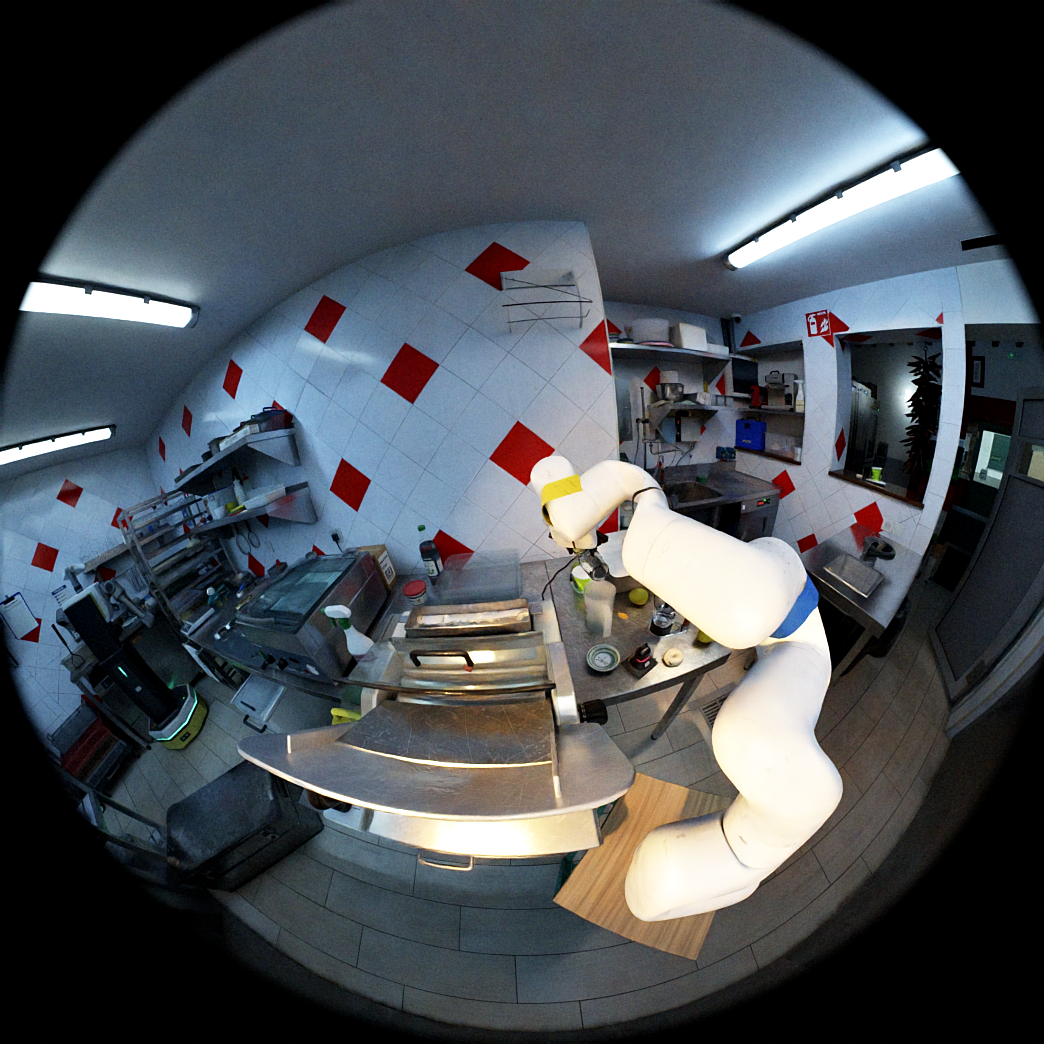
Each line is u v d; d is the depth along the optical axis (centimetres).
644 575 21.5
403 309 76.5
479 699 40.6
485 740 26.1
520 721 31.1
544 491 38.0
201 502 92.0
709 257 73.6
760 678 11.3
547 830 19.7
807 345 87.9
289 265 44.1
